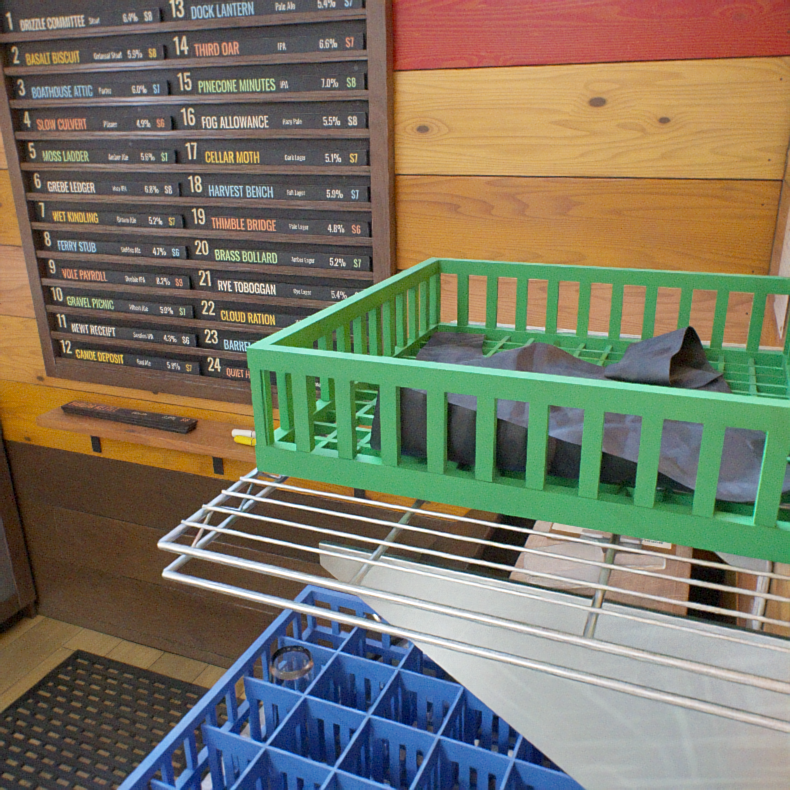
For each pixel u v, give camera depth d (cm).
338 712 100.6
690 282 79.9
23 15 199.4
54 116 206.3
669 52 148.1
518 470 53.9
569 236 166.6
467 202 172.7
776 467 45.1
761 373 77.2
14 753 221.2
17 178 214.6
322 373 54.7
